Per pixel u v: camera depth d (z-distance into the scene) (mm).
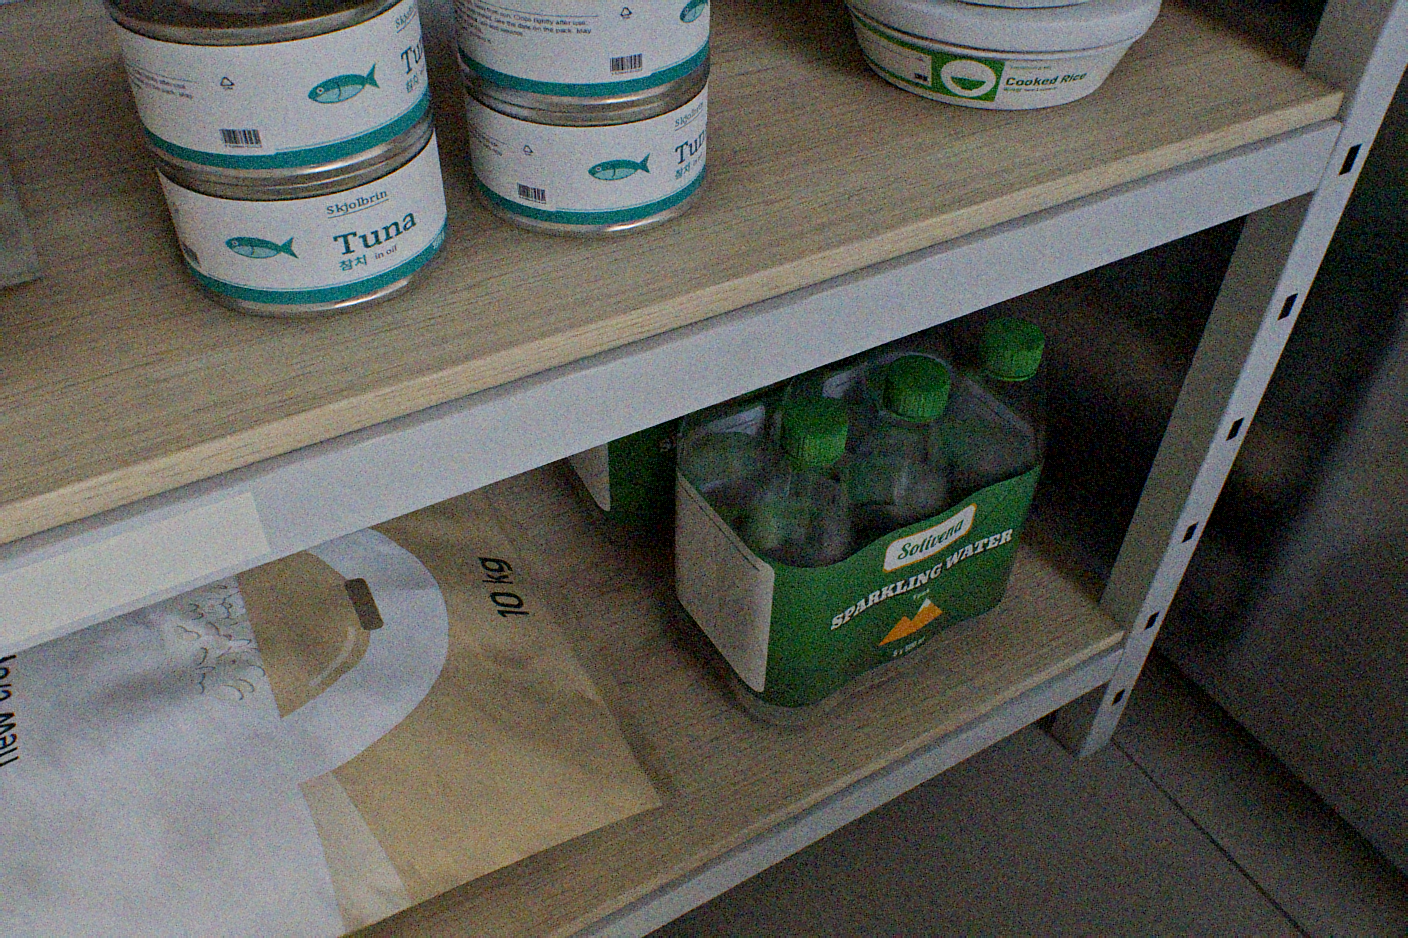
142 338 344
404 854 544
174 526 313
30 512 295
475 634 633
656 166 385
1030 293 850
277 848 527
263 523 329
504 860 567
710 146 445
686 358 378
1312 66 507
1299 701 755
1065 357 840
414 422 338
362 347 344
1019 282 449
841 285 398
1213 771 825
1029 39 439
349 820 539
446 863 553
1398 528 651
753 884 752
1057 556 785
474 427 349
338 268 346
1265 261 561
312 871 528
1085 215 445
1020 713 718
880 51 479
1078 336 822
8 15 525
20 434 311
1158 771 824
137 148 433
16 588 299
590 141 370
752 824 629
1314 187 522
